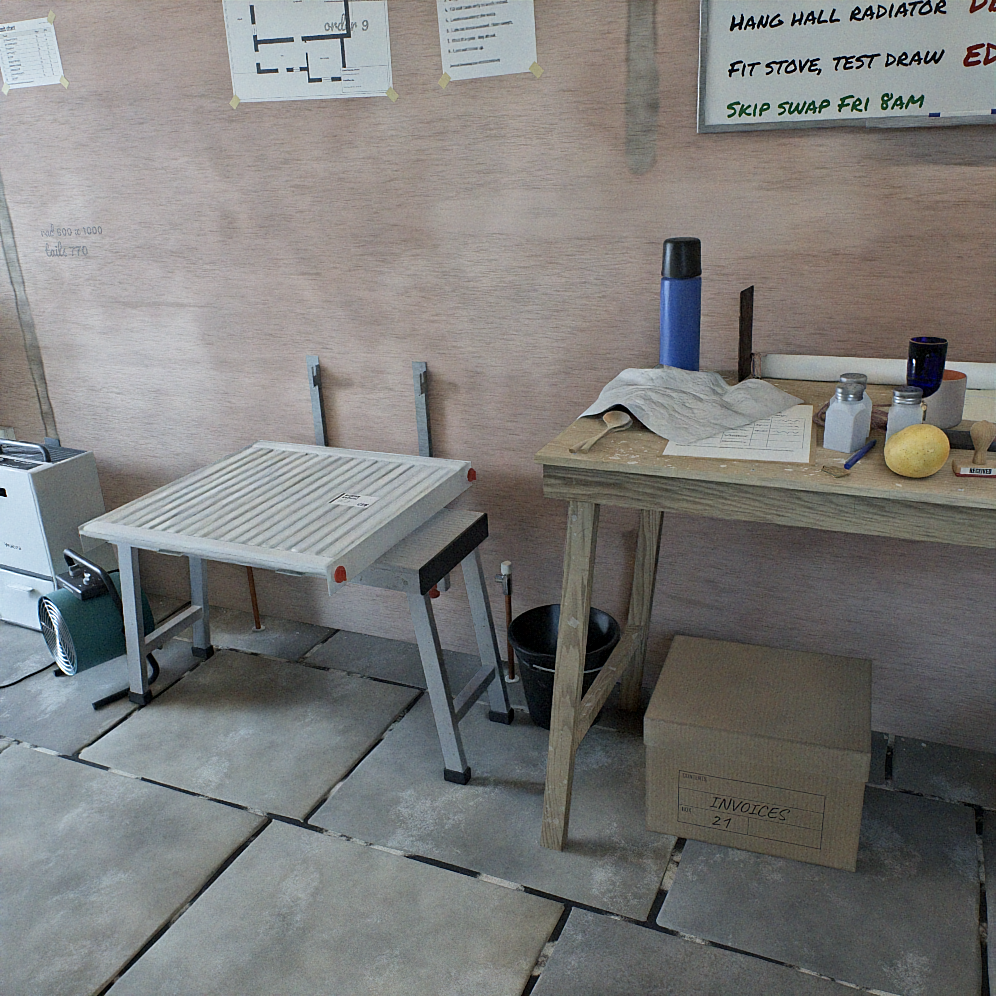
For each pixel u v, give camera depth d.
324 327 2.330
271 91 2.165
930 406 1.491
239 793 2.013
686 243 1.752
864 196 1.750
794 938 1.592
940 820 1.838
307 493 2.083
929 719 2.049
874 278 1.791
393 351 2.274
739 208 1.845
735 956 1.562
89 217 2.509
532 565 2.325
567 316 2.065
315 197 2.215
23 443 2.586
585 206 1.966
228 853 1.845
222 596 2.803
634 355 2.034
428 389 2.271
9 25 2.397
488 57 1.940
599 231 1.972
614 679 1.957
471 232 2.088
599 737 2.136
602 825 1.869
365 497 2.032
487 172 2.025
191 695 2.378
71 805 2.002
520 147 1.978
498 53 1.929
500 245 2.071
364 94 2.076
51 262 2.619
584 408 2.124
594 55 1.856
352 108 2.100
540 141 1.957
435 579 1.877
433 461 2.234
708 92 1.784
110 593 2.300
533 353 2.128
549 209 1.999
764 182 1.811
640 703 2.254
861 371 1.762
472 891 1.724
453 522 2.031
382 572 1.862
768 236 1.842
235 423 2.551
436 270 2.154
